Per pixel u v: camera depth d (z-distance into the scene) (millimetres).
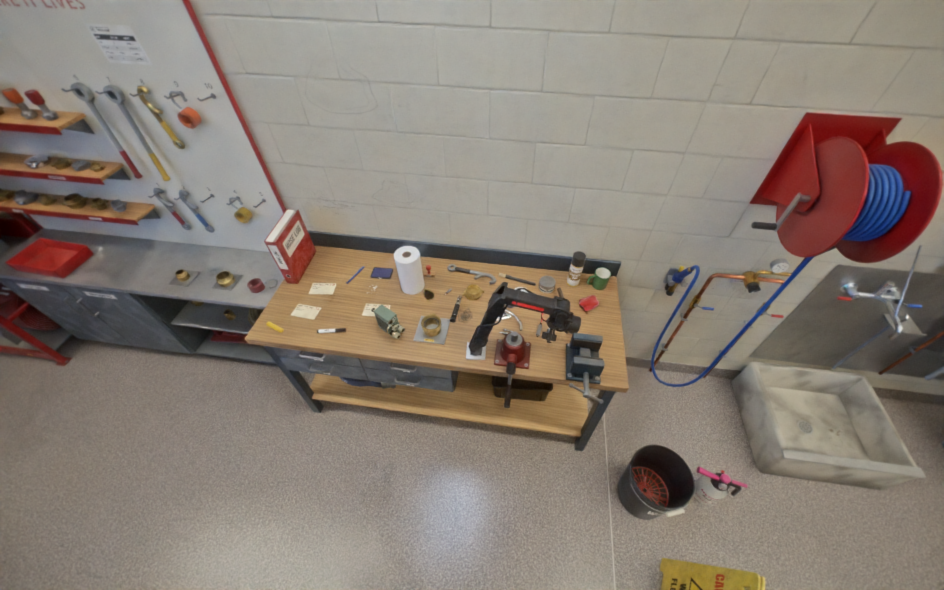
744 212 1754
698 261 2000
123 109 1754
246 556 2038
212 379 2713
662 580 1941
